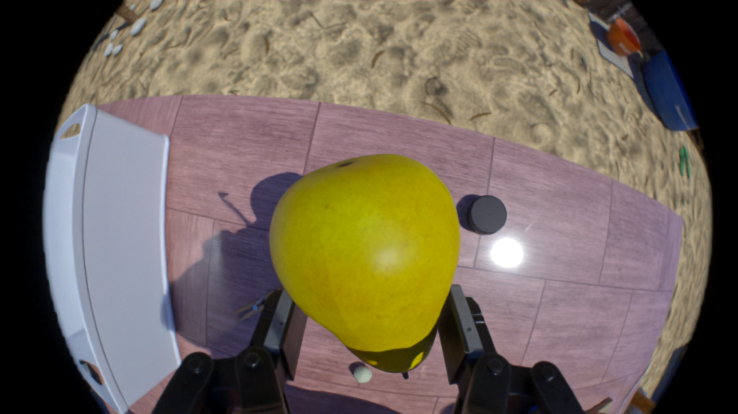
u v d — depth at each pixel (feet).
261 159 0.924
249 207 0.925
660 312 0.952
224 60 3.312
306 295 0.247
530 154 0.933
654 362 3.446
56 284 0.557
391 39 3.349
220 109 0.920
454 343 0.302
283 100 0.922
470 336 0.284
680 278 3.442
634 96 3.400
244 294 0.928
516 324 0.939
